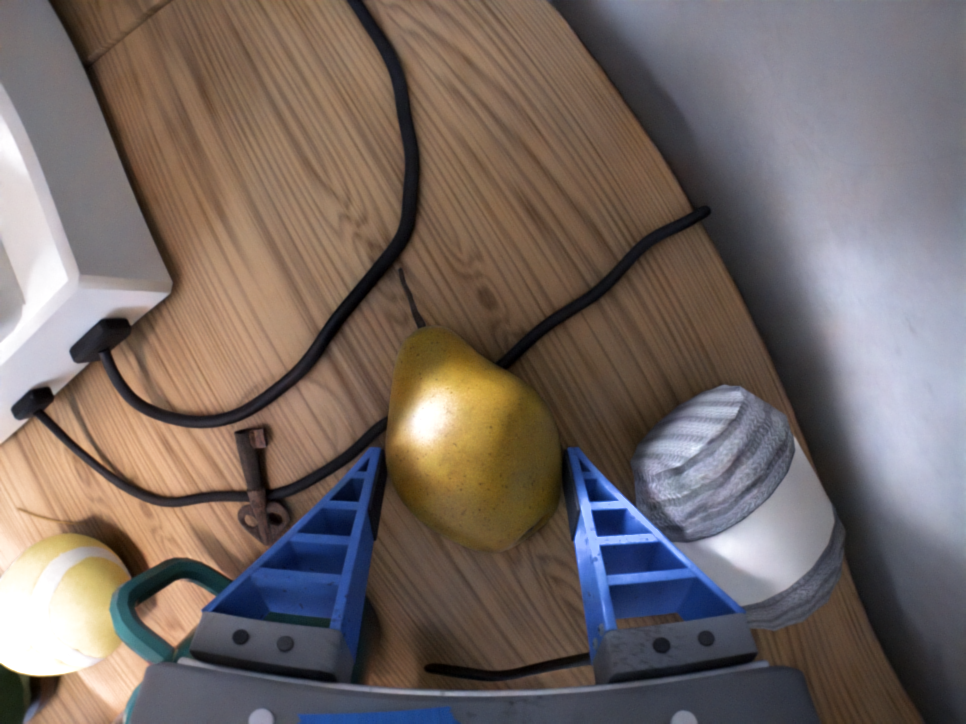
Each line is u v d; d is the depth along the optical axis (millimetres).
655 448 182
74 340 179
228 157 213
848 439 228
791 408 211
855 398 206
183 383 220
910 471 183
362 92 209
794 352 249
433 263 212
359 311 215
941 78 98
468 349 185
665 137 259
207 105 212
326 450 219
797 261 205
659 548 137
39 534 230
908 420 171
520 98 207
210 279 217
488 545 159
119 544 227
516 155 208
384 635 224
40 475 228
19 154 141
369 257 213
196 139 213
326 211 213
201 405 220
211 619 112
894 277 146
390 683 226
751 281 258
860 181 139
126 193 200
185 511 224
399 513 219
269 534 214
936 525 180
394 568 221
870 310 168
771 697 85
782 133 166
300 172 212
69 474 226
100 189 179
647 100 251
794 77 141
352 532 142
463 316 213
